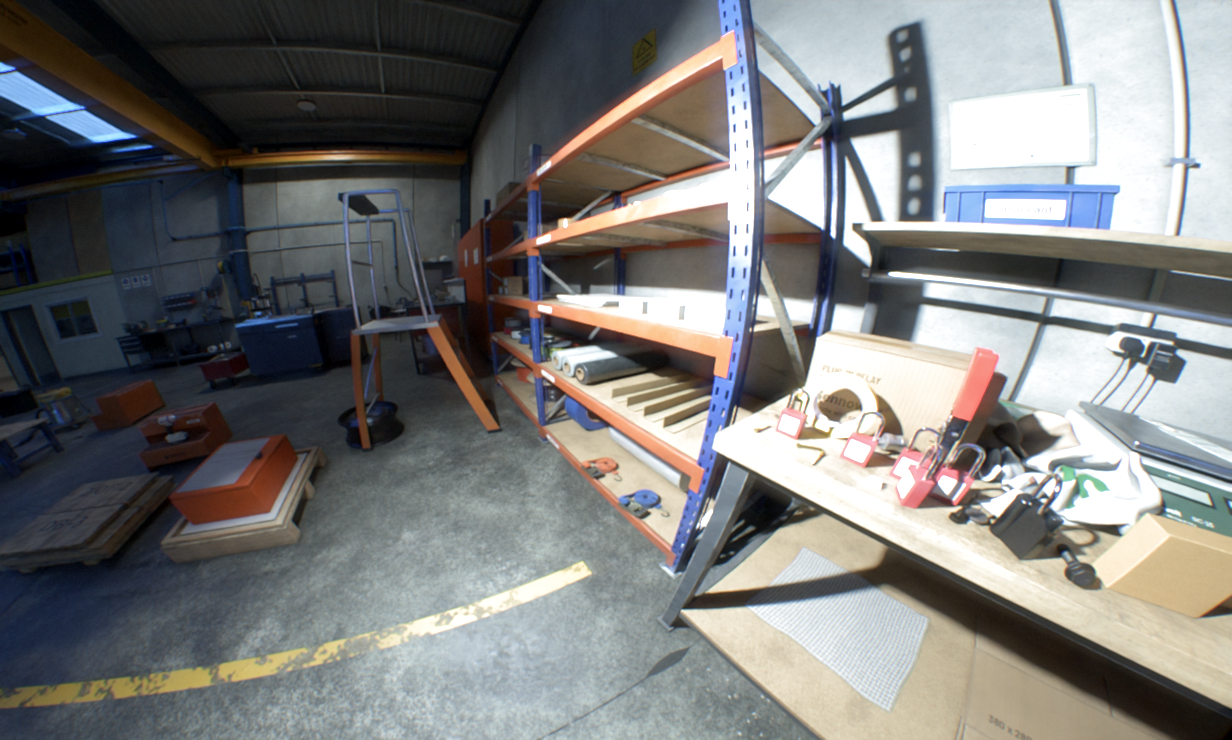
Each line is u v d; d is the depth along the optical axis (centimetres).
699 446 80.1
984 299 44.6
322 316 313.3
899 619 41.6
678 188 125.6
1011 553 11.6
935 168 44.9
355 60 224.7
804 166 75.8
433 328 156.8
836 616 48.3
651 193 141.3
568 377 139.9
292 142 348.7
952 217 34.9
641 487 121.5
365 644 50.0
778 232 86.6
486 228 224.7
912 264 58.7
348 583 69.3
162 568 43.9
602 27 126.6
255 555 67.2
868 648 37.2
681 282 139.9
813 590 58.1
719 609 57.8
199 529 59.7
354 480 126.5
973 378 19.4
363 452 153.1
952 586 44.3
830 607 51.4
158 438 99.7
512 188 187.9
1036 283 33.4
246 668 30.1
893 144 51.0
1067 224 18.5
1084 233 16.0
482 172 458.2
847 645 39.7
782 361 103.2
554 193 157.2
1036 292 28.4
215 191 299.5
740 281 52.5
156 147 192.7
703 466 69.3
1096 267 21.7
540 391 169.1
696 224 88.7
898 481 25.1
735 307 54.8
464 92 362.8
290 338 278.3
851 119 57.0
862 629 42.5
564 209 198.8
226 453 88.0
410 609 65.6
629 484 123.7
